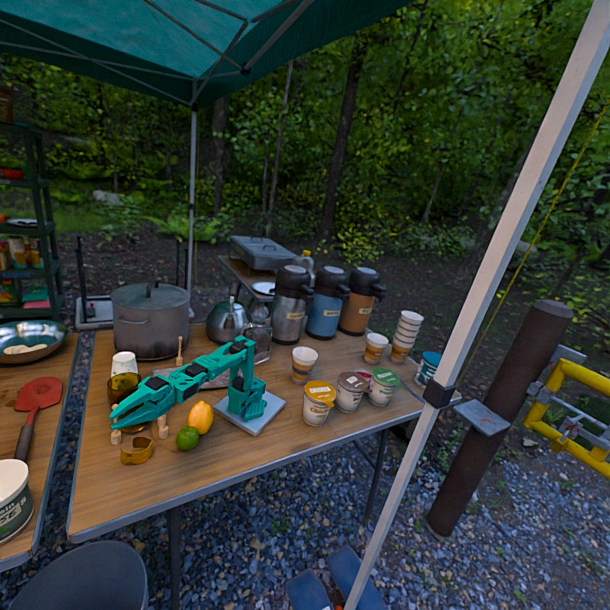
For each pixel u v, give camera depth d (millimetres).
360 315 1435
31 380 848
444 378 652
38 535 533
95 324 2433
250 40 1623
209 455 723
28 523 538
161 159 11258
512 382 1087
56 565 794
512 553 1389
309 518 1358
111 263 3921
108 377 910
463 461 1259
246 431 809
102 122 7463
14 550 502
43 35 2137
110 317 2622
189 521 1261
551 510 1646
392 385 965
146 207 7546
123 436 732
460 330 617
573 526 1574
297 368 1009
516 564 1350
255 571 1143
